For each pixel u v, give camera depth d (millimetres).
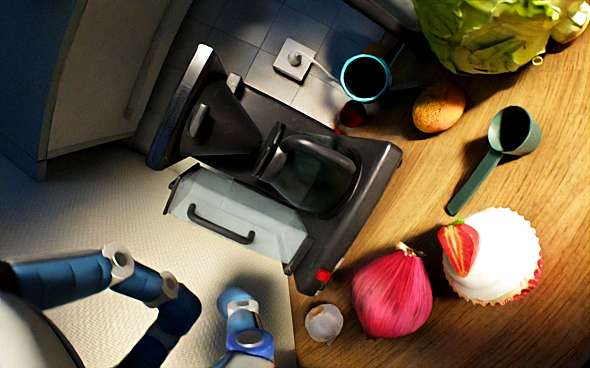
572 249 62
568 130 84
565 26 78
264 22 548
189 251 391
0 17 241
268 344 62
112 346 178
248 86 411
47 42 254
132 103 519
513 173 123
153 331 90
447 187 187
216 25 554
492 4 93
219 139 299
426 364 113
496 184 135
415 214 215
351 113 434
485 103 171
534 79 119
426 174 224
